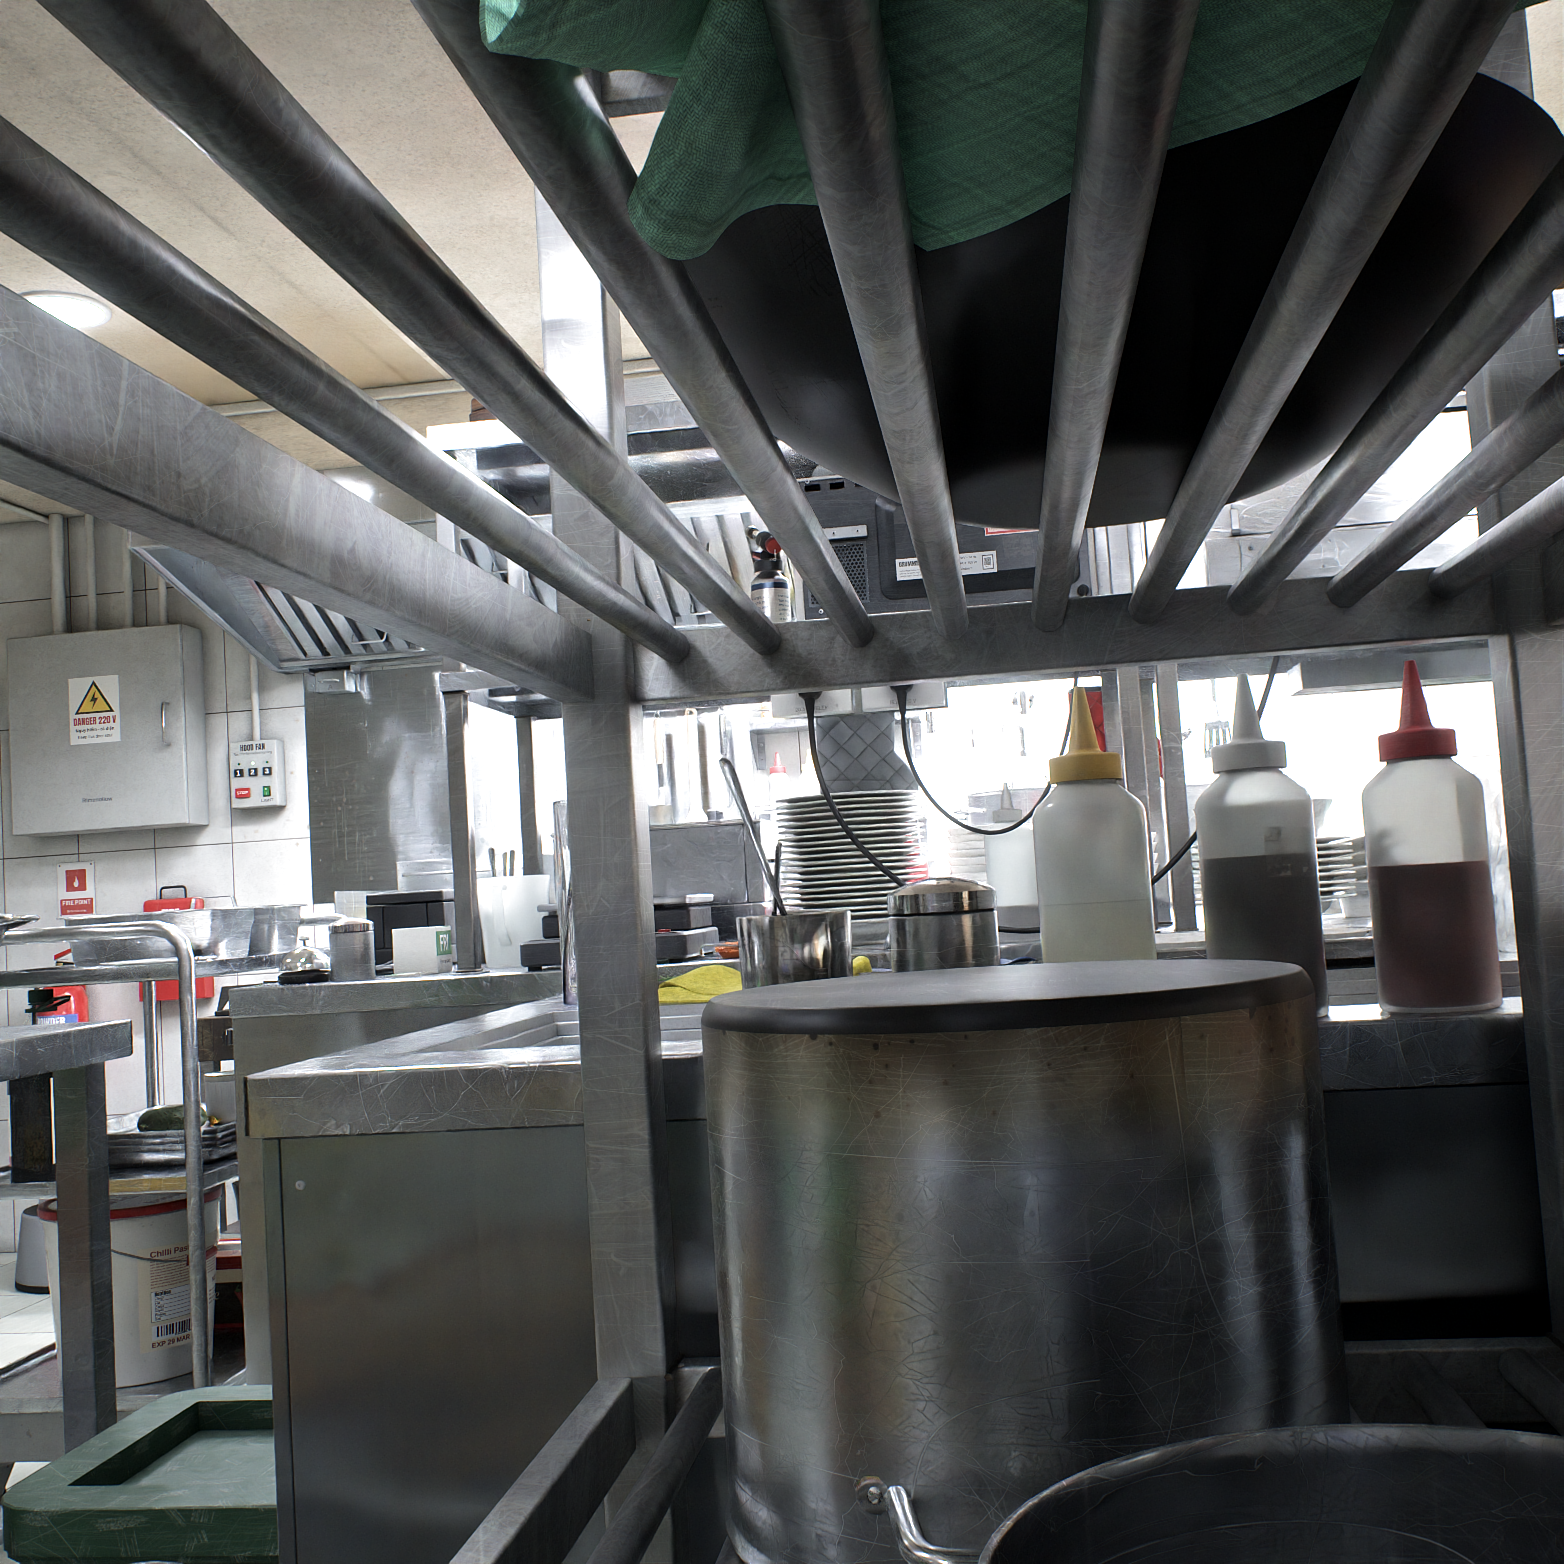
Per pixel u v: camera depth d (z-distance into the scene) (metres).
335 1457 1.022
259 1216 2.505
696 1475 0.991
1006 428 0.607
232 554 0.515
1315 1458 0.447
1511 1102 0.941
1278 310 0.424
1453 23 0.276
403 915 3.028
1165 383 0.582
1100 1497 0.426
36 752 4.946
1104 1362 0.576
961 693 4.718
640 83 0.981
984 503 0.684
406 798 4.923
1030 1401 0.576
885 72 0.295
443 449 2.565
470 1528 1.007
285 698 4.998
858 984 0.751
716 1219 0.681
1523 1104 0.940
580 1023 0.932
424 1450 1.014
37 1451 2.579
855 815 2.701
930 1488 0.584
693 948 2.520
